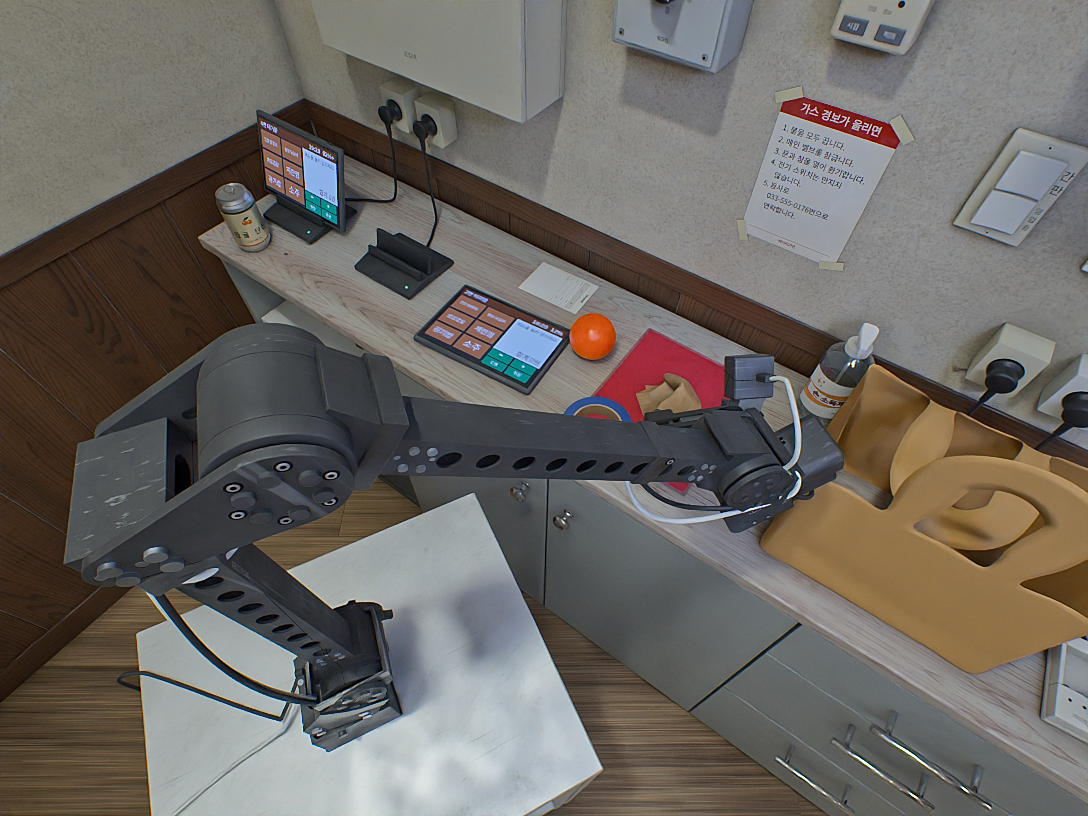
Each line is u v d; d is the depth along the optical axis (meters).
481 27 0.817
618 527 0.950
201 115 1.198
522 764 0.675
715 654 1.064
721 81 0.782
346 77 1.226
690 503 0.879
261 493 0.265
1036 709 0.721
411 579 0.799
